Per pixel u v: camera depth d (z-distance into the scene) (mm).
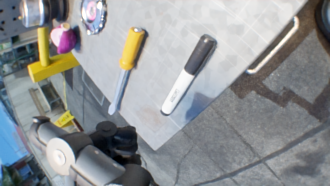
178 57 202
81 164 56
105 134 99
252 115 1033
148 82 253
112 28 252
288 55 745
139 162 129
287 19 112
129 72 271
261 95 942
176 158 1764
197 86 204
